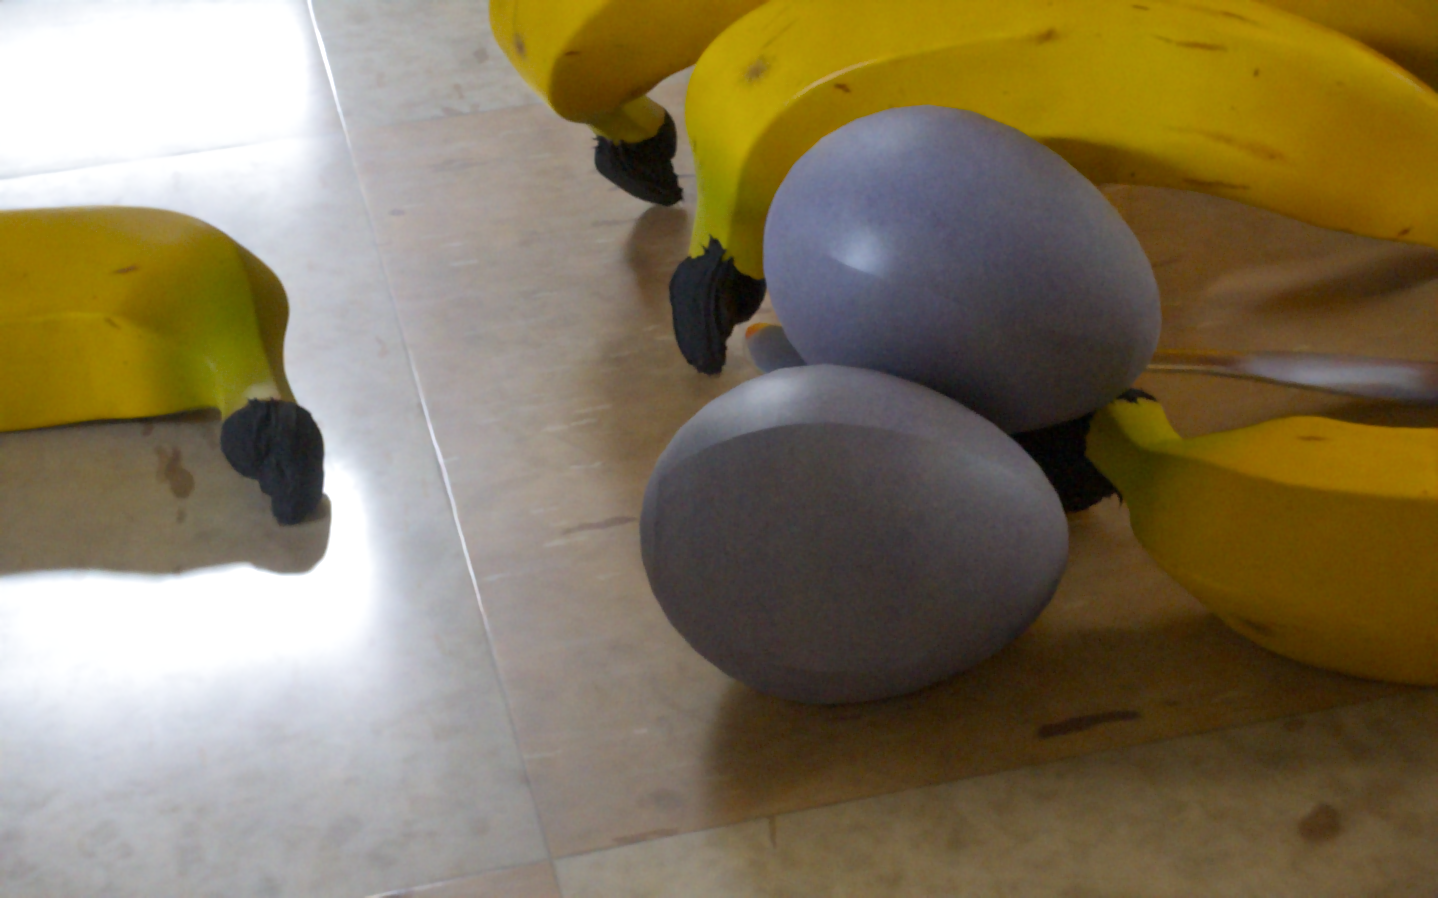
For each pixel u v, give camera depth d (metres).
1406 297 0.635
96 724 0.519
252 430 0.573
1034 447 0.553
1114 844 0.476
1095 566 0.548
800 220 0.522
